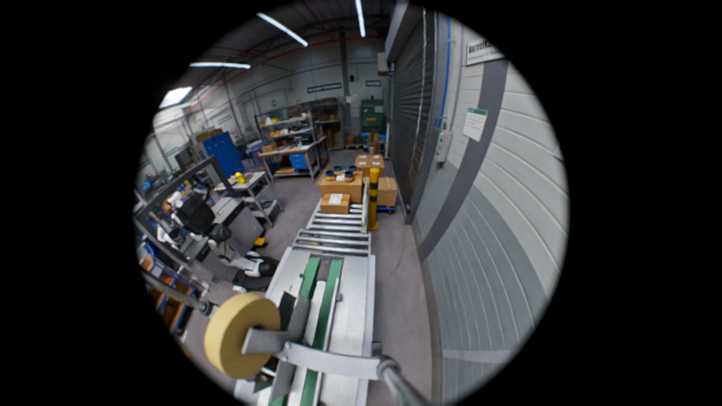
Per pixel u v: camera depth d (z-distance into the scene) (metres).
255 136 5.707
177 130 3.823
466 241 0.781
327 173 1.260
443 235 1.110
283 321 0.414
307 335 0.426
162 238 0.598
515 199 0.402
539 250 0.256
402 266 1.596
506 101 0.332
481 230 0.643
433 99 0.946
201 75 2.516
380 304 1.287
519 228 0.375
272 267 1.361
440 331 0.842
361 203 1.332
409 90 1.622
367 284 0.728
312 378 0.369
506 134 0.401
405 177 2.189
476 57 0.373
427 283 1.310
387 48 1.772
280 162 4.022
